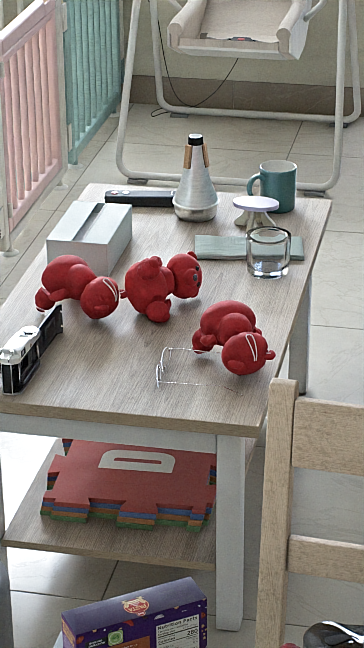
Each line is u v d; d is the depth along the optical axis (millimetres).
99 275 3064
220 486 2646
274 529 1867
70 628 1395
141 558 2755
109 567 2959
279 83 5283
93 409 2592
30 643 2756
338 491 3190
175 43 4580
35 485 2960
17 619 2818
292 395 1810
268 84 5289
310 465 1829
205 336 2701
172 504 2826
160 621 1419
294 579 2920
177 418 2564
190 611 1429
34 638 2769
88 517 2861
